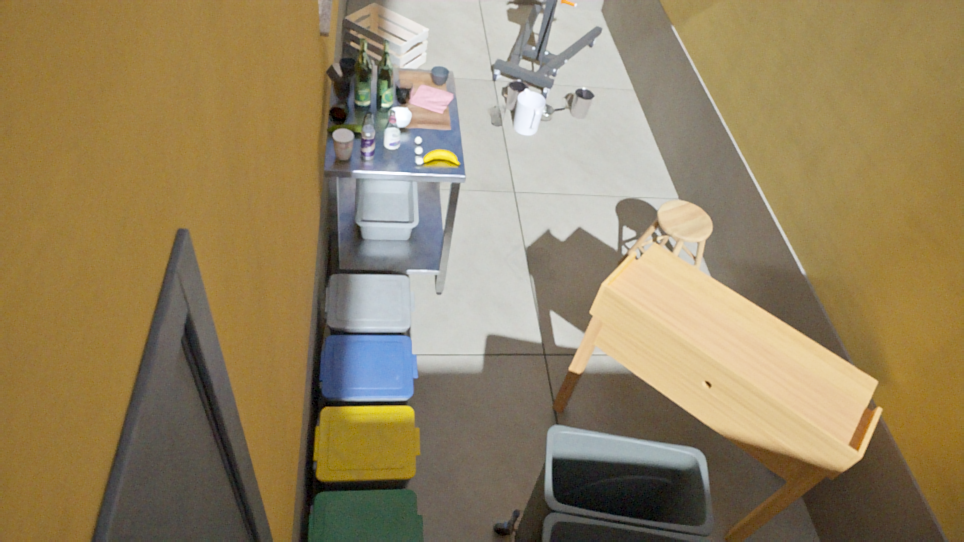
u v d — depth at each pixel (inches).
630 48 201.72
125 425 22.65
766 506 100.04
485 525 107.63
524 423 120.68
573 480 91.57
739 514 114.82
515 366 128.48
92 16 19.58
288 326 70.79
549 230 154.34
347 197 141.20
